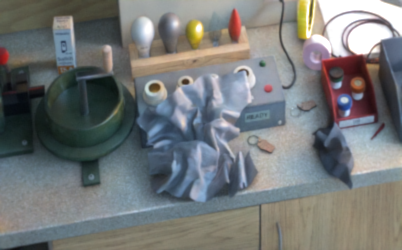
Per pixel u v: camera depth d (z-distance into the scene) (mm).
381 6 3127
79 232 2718
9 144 2846
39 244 3247
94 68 2891
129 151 2833
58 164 2816
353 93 2896
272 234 2861
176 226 2799
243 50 2993
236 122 2836
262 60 2906
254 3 3057
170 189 2742
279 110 2838
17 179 2790
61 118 2844
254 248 2876
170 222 2789
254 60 2919
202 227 2814
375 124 2856
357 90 2877
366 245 2930
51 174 2796
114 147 2784
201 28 2973
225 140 2789
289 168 2776
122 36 3046
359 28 3075
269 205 2810
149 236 2802
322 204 2835
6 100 2898
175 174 2710
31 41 3101
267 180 2755
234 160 2800
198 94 2791
